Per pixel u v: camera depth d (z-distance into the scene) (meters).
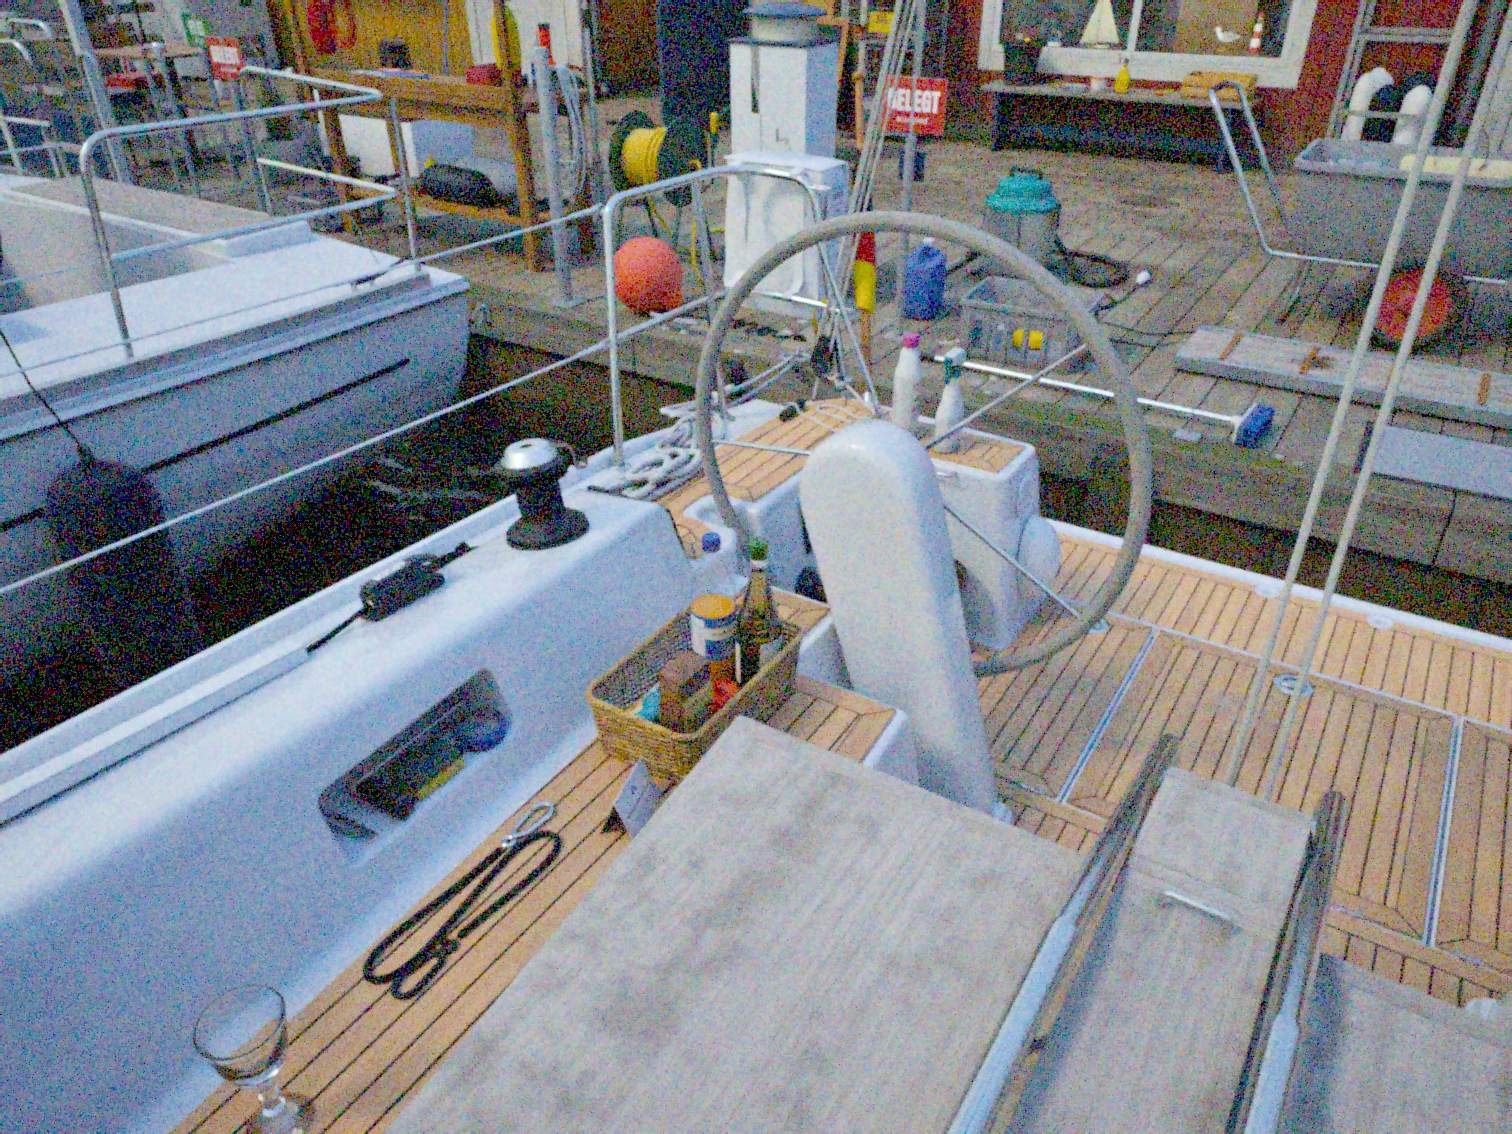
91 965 1.219
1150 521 3.767
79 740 1.760
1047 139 7.914
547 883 1.531
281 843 1.404
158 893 1.282
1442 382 3.868
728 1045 0.935
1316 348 4.150
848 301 4.924
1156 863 1.073
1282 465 3.461
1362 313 4.294
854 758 1.748
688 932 1.037
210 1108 1.252
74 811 1.320
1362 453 3.518
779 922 1.046
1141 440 1.753
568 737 1.801
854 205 2.509
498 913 1.487
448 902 1.504
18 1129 1.151
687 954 1.016
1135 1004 0.937
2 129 7.191
